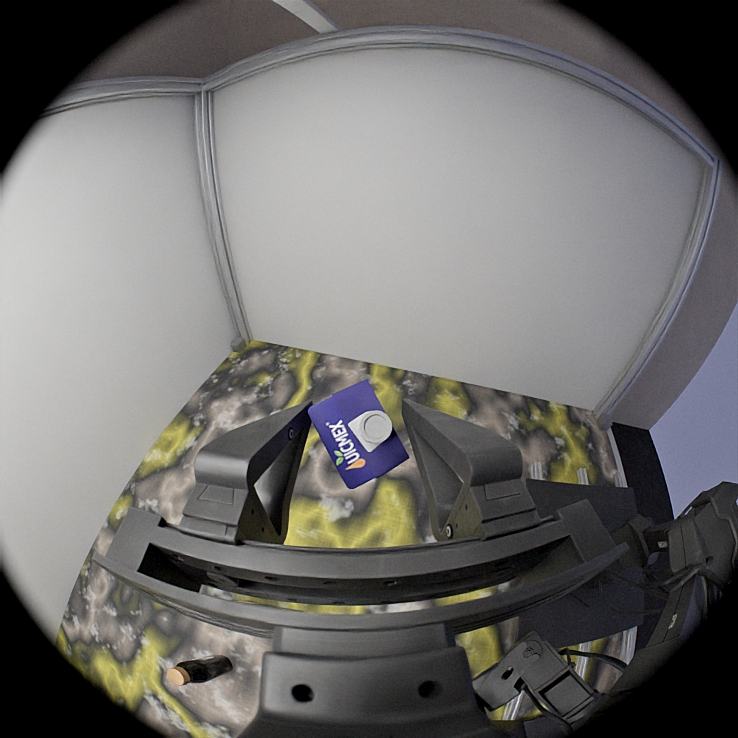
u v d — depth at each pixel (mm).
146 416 504
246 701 153
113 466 397
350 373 756
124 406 433
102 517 339
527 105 244
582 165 280
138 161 280
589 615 225
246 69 252
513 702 135
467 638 270
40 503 176
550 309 511
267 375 741
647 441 1357
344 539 424
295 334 800
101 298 329
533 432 601
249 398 673
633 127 157
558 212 368
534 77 192
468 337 636
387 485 511
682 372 1004
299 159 438
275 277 674
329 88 311
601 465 503
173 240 472
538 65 164
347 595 60
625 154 212
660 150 150
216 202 529
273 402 667
